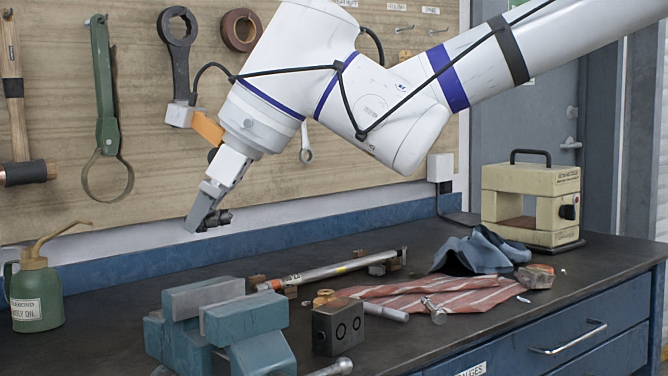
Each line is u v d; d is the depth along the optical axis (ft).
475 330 3.436
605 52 8.910
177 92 4.330
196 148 4.673
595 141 9.162
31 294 3.516
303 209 5.568
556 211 4.924
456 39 2.965
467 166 6.972
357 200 5.970
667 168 9.714
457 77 2.905
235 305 2.537
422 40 6.098
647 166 9.147
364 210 5.836
